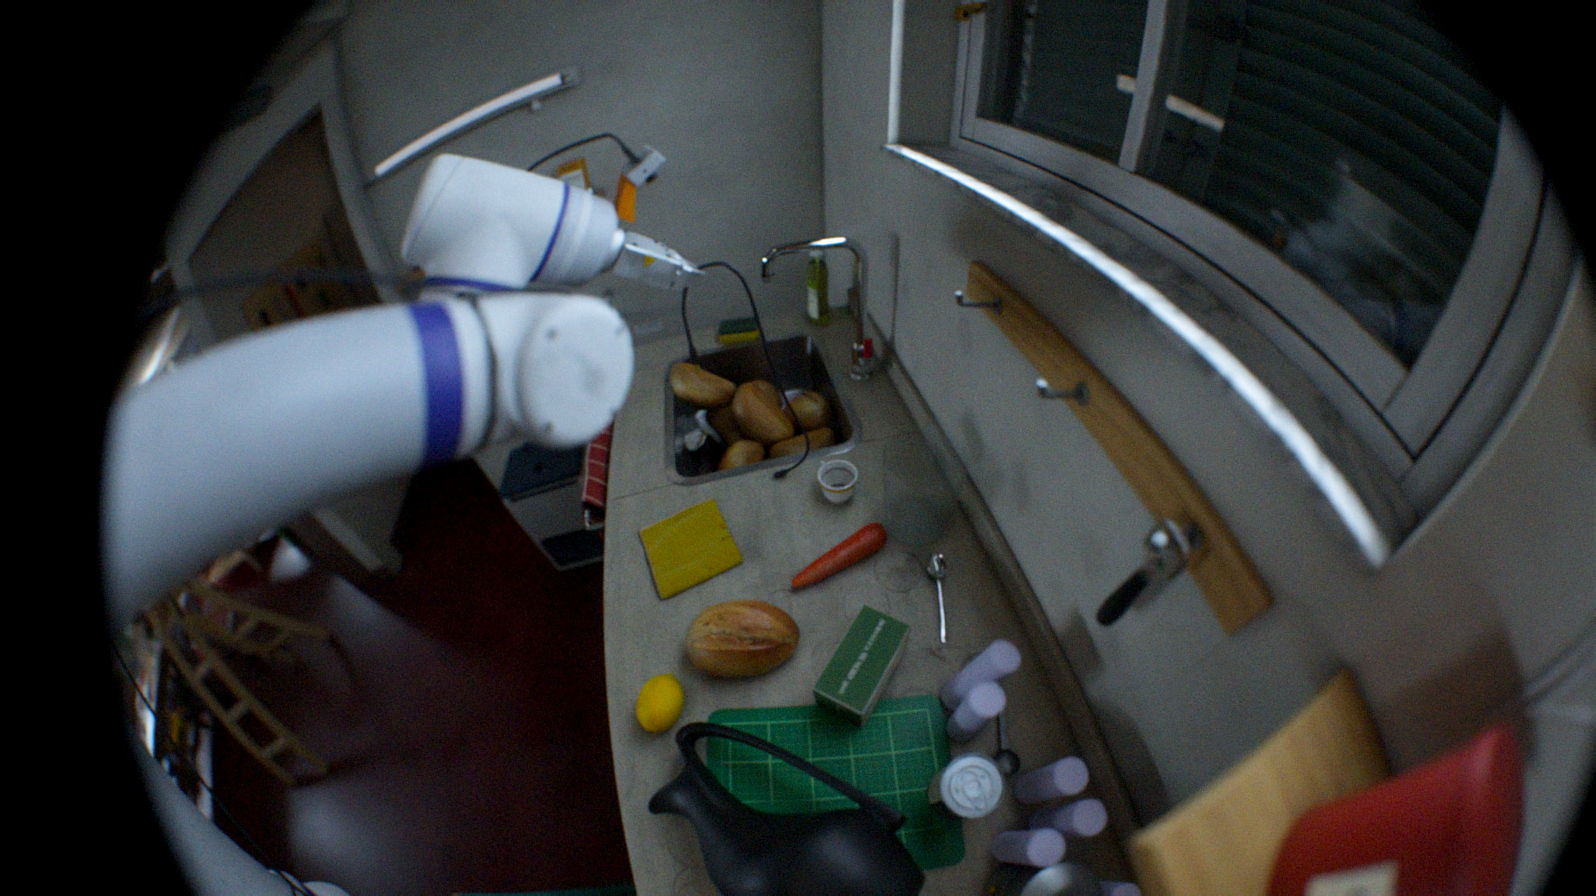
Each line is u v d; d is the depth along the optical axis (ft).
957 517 2.465
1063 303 1.344
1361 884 0.231
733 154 3.168
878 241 2.781
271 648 3.238
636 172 1.032
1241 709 0.945
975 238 1.707
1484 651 0.273
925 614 2.136
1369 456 0.702
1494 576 0.262
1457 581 0.350
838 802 1.635
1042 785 1.387
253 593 4.429
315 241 2.605
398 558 5.352
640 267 1.279
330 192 2.533
